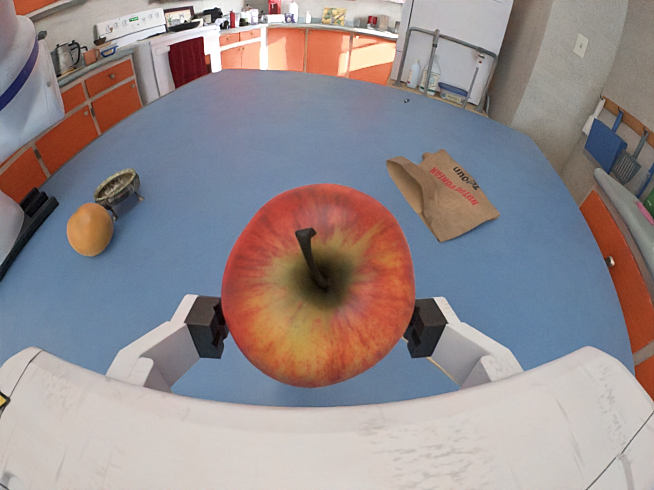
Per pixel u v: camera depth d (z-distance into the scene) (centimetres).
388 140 49.8
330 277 7.6
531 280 29.2
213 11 181.4
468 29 91.2
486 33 88.7
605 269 32.0
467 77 112.2
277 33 235.6
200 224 31.0
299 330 6.2
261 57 254.5
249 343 6.6
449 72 114.0
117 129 51.1
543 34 59.2
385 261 7.0
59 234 27.4
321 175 39.4
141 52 111.3
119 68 102.8
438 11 89.6
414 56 113.9
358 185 38.5
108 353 18.8
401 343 23.2
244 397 18.9
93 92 92.9
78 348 18.1
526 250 32.9
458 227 33.5
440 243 32.2
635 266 27.4
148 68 120.8
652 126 32.6
